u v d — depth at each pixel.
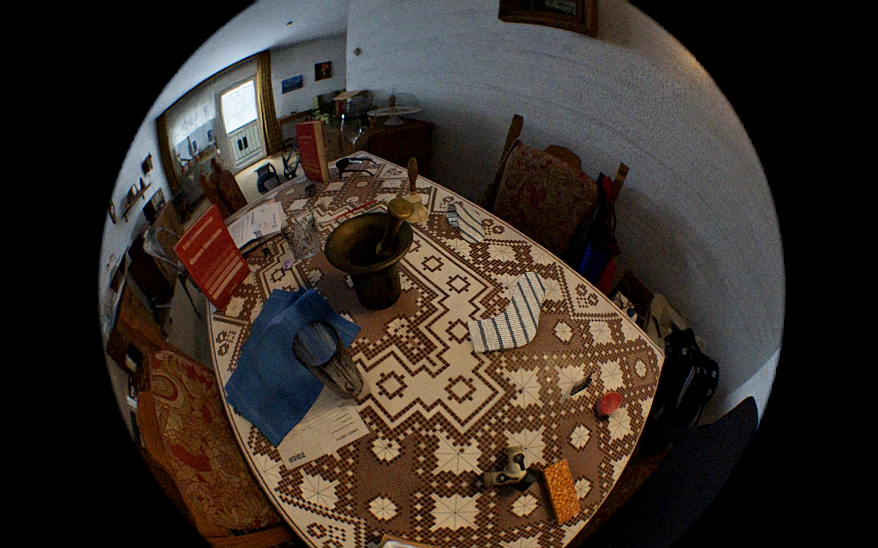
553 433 0.294
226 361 0.307
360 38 0.891
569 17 0.228
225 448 0.201
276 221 0.552
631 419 0.289
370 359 0.361
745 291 0.236
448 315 0.421
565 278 0.493
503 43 0.528
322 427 0.280
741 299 0.265
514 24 0.411
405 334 0.393
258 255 0.489
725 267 0.333
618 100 0.413
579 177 0.613
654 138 0.398
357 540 0.165
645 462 0.297
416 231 0.556
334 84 3.139
